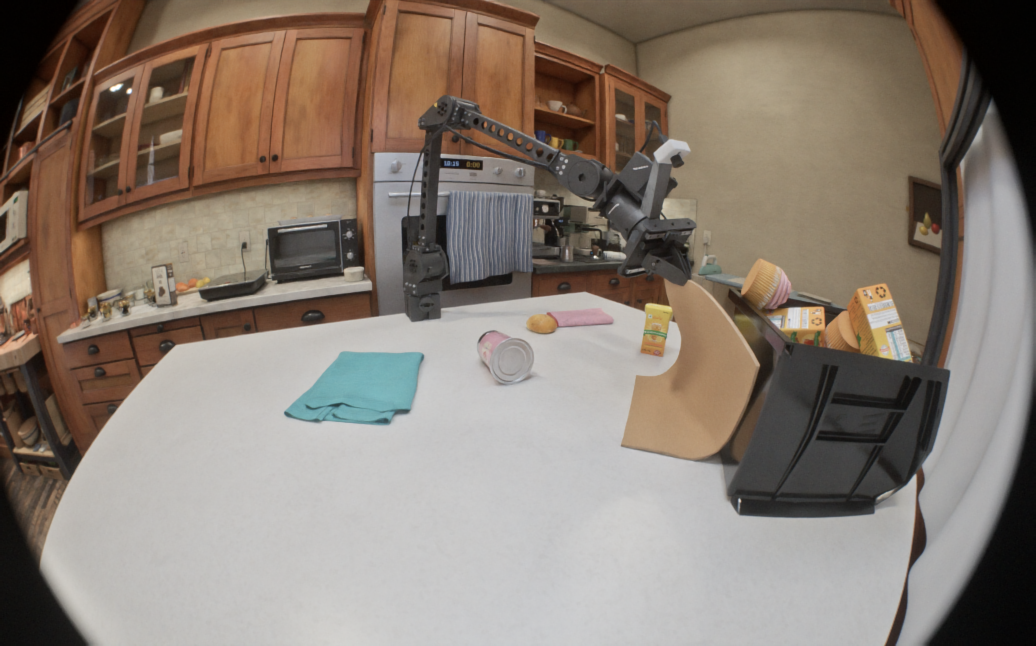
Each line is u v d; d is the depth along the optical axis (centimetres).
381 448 38.2
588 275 189.6
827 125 119.1
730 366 32.7
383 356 61.8
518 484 33.7
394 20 99.1
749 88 161.0
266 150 113.5
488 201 137.4
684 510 28.0
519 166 146.7
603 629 16.8
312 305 120.3
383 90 109.2
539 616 18.5
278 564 19.3
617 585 20.8
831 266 143.0
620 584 20.8
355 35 114.0
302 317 119.0
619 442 40.4
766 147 166.5
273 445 35.2
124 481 18.3
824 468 21.6
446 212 136.2
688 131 220.1
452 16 109.8
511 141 57.2
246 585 15.8
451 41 114.7
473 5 111.4
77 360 54.7
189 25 72.1
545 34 193.1
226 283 101.6
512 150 145.5
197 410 38.2
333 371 54.3
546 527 27.8
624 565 22.7
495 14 118.9
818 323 26.6
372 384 51.8
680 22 176.7
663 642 14.6
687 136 222.4
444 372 59.6
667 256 42.1
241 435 35.5
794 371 21.8
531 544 25.8
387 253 128.5
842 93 98.6
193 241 125.0
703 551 22.4
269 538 21.7
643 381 55.5
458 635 16.7
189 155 91.8
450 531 27.0
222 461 29.7
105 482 15.7
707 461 34.8
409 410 46.4
